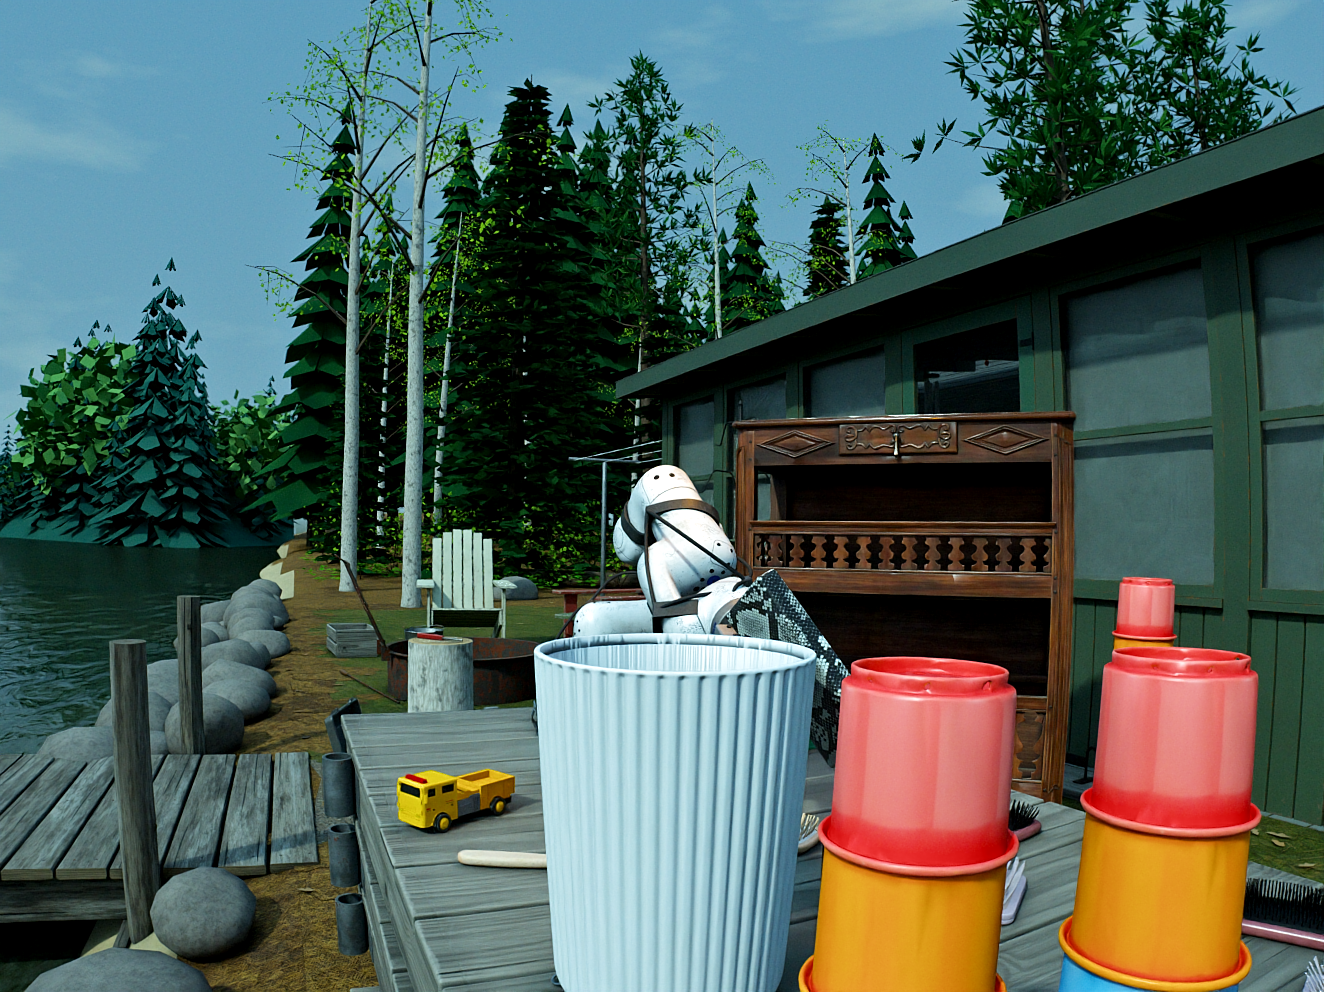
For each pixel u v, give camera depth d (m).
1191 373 2.754
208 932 1.597
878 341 4.471
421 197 9.982
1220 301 2.618
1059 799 1.987
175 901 1.634
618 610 1.334
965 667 0.341
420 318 10.022
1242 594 2.537
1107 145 12.876
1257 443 2.503
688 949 0.585
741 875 0.595
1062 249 3.269
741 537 2.364
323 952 1.655
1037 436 2.032
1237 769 0.299
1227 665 0.304
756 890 0.606
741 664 0.781
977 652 2.437
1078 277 3.219
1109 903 0.315
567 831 0.623
